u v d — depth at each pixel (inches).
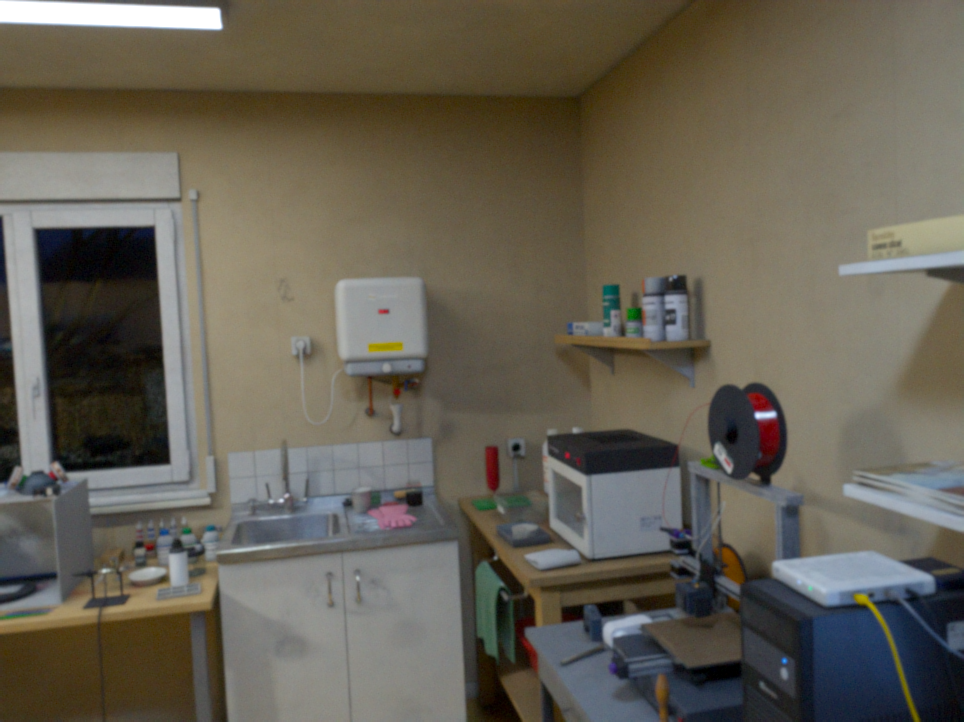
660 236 104.00
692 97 93.59
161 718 120.33
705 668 63.91
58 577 97.01
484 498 124.74
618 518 92.01
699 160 92.79
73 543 103.28
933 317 59.48
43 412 115.04
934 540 60.61
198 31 94.01
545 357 131.16
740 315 85.91
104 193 114.80
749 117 82.08
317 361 123.12
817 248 72.43
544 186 129.87
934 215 58.84
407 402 126.47
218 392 120.11
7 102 112.19
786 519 60.79
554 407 131.88
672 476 93.28
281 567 102.70
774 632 50.10
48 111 113.38
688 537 75.85
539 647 79.24
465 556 129.64
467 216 127.29
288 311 121.84
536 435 131.40
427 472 127.22
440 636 107.73
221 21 85.68
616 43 104.82
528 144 128.98
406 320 114.31
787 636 48.72
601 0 90.14
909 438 62.56
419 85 119.59
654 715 64.92
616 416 122.54
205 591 99.56
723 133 87.25
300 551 102.35
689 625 70.51
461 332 127.89
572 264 131.49
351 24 93.97
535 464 131.58
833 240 70.18
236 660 101.97
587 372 132.88
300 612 103.48
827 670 48.06
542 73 116.39
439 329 127.09
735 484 67.10
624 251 115.92
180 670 120.64
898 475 52.46
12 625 91.41
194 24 85.85
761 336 82.16
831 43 68.99
